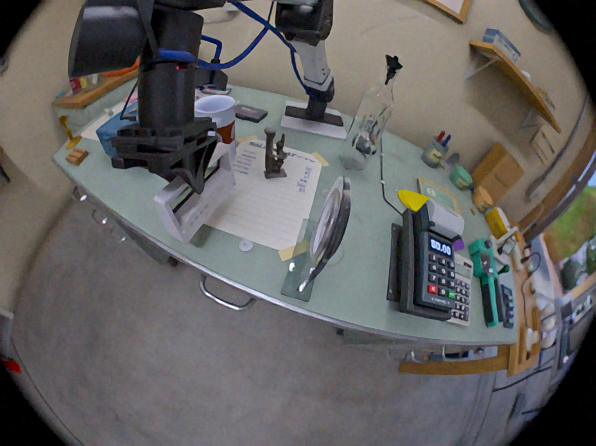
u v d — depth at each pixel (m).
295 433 0.523
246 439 0.472
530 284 0.342
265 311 0.915
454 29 0.277
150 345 0.680
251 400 0.624
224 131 0.346
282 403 0.632
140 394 0.489
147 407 0.453
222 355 0.744
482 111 0.427
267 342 0.821
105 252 0.896
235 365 0.725
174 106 0.130
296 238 0.337
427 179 0.526
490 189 0.504
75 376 0.347
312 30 0.237
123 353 0.599
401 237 0.351
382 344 0.465
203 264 0.284
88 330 0.584
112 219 0.481
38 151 0.556
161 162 0.124
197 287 0.926
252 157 0.446
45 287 0.569
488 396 0.448
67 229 0.882
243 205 0.362
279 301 0.272
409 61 0.450
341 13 0.406
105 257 0.878
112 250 0.918
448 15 0.249
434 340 0.245
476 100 0.414
